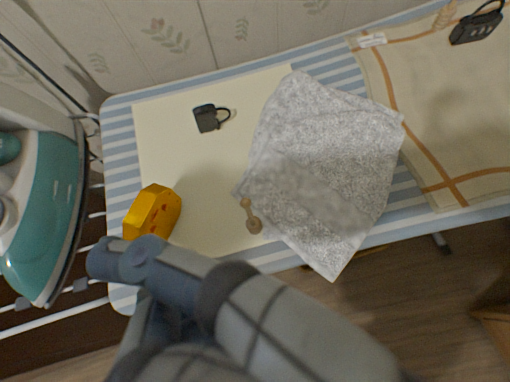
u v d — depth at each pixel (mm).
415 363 1047
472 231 1189
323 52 490
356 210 347
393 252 1181
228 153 434
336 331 61
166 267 89
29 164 386
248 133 444
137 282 91
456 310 1095
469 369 1035
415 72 455
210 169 426
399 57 469
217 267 82
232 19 518
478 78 440
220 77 492
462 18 440
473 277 1130
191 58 565
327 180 355
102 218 902
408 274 1148
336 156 356
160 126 464
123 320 879
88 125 662
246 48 576
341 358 56
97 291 795
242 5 501
